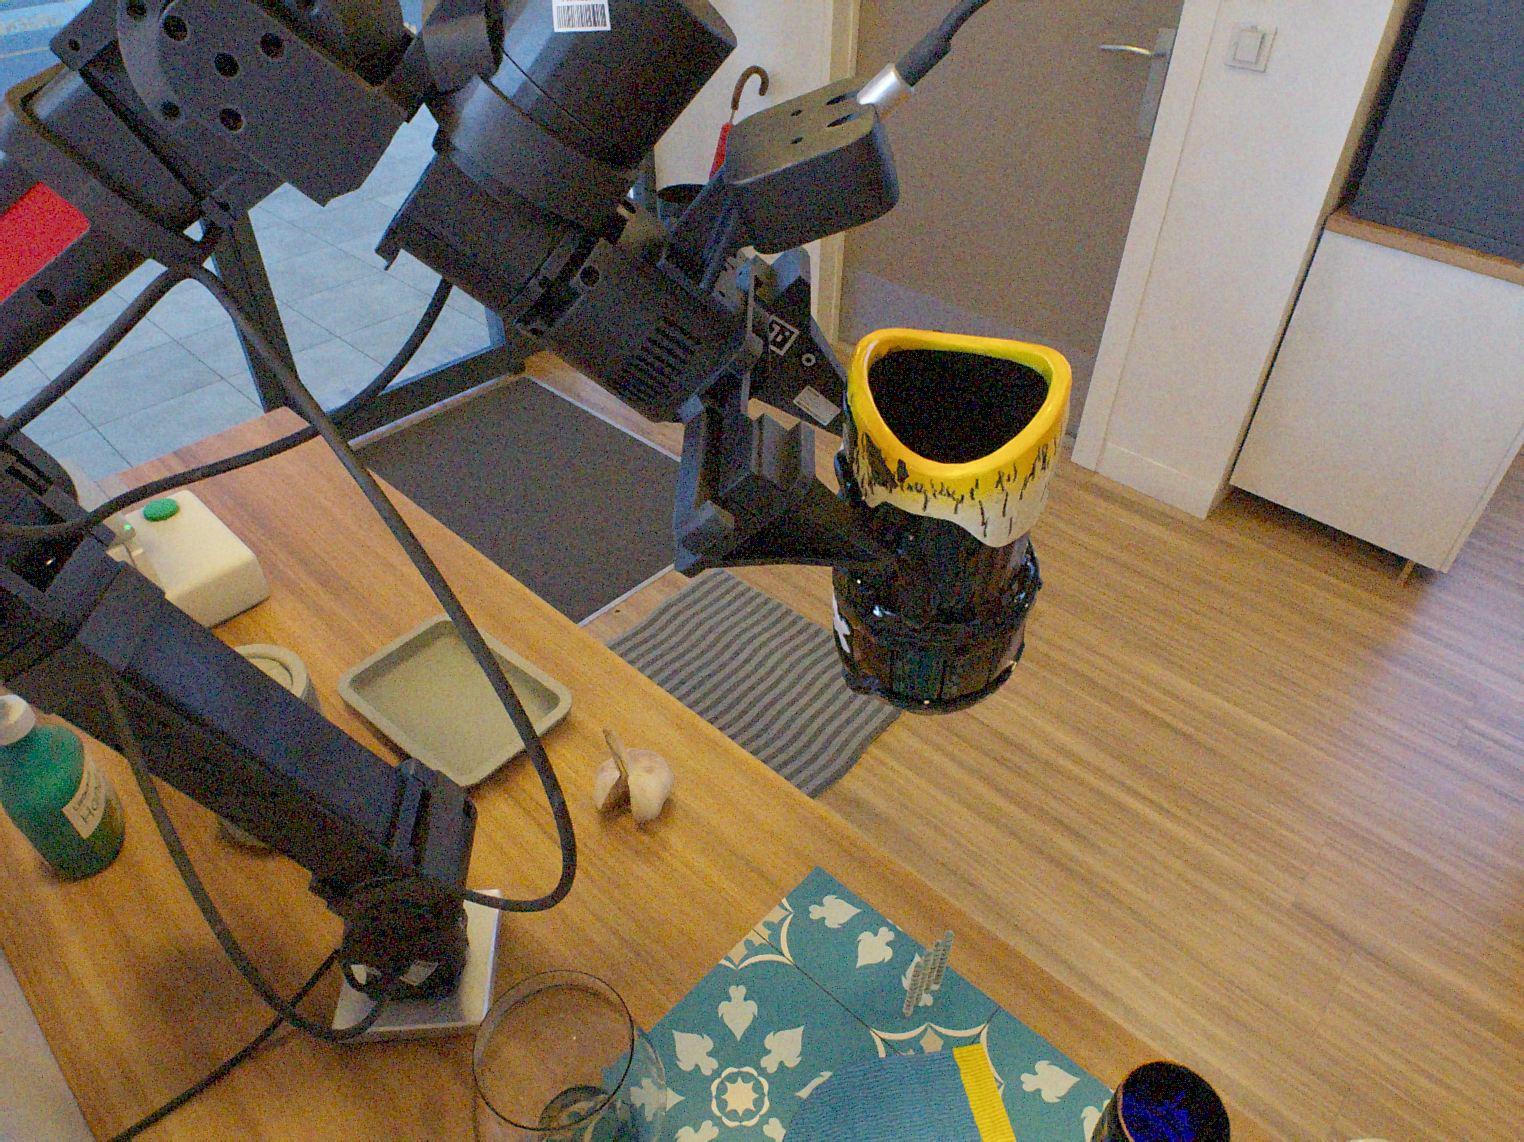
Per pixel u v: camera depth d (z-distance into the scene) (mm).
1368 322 2057
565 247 284
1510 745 1904
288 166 251
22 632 364
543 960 600
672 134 3159
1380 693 2015
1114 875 1669
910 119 2655
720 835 674
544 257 283
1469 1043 1434
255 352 2375
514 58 248
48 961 587
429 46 246
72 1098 521
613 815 686
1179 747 1896
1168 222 2199
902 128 2686
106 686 365
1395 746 1901
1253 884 1656
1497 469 2020
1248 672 2060
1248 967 1536
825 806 1777
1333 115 1868
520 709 284
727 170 277
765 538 344
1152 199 2193
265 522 945
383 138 249
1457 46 1743
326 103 242
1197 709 1975
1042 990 589
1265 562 2356
